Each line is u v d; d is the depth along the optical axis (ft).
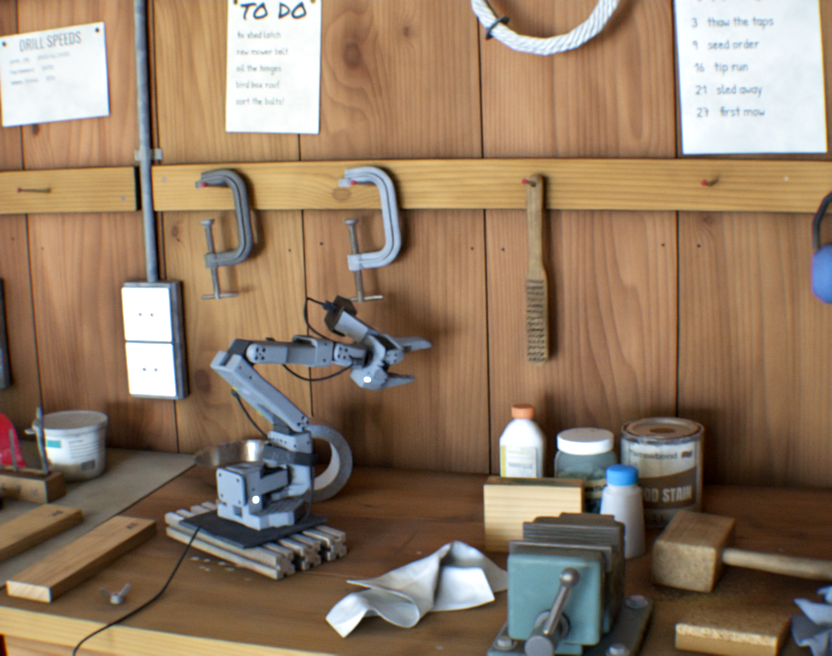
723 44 5.660
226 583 5.072
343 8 6.175
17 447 6.547
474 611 4.734
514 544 4.169
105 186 6.673
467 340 6.306
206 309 6.705
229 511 5.440
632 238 5.970
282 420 5.503
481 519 5.733
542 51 5.609
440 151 6.168
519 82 5.990
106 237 6.809
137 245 6.760
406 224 6.288
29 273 7.004
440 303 6.312
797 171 5.609
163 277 6.748
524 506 5.255
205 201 6.512
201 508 5.672
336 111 6.286
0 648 5.038
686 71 5.732
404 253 6.319
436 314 6.329
